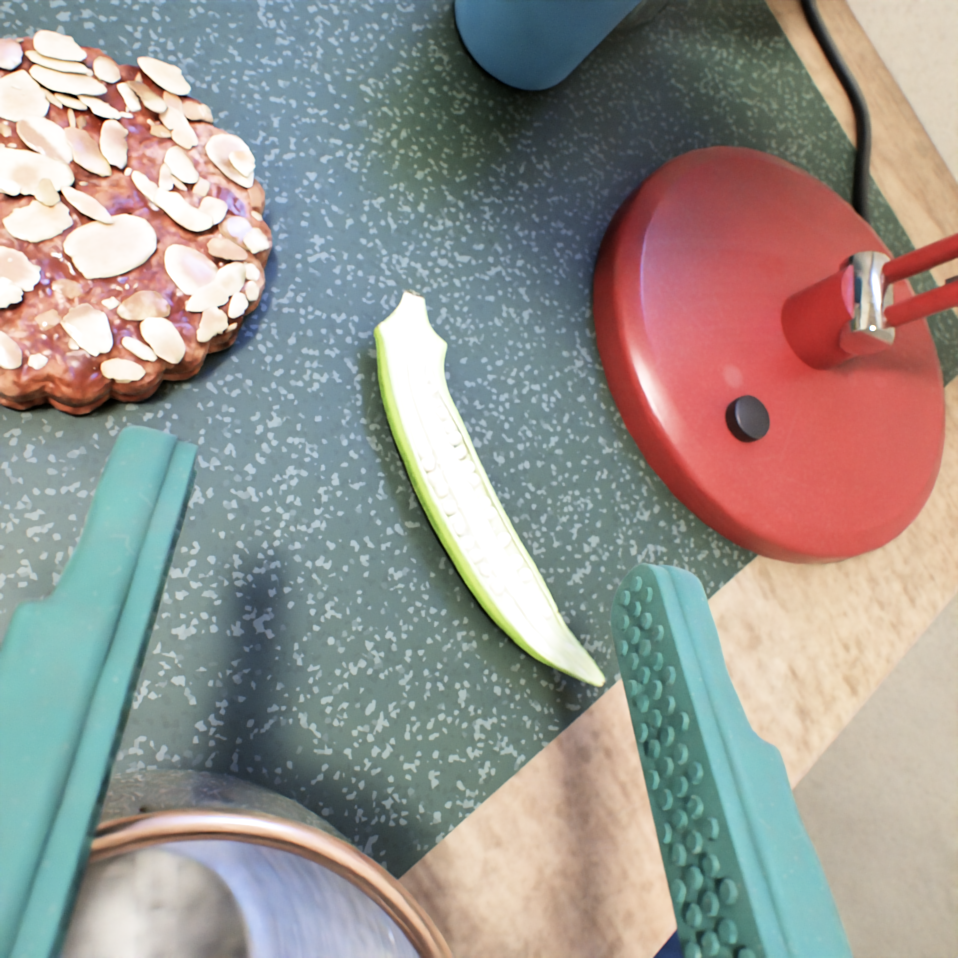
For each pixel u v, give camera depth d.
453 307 0.271
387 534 0.240
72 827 0.080
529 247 0.292
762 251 0.316
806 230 0.332
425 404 0.244
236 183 0.232
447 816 0.226
